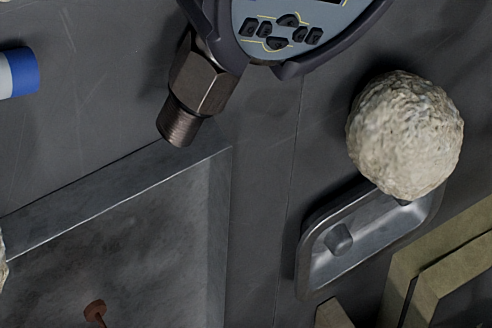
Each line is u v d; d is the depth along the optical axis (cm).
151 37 44.7
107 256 54.4
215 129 50.6
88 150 47.5
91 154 47.8
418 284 77.2
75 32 41.8
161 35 45.0
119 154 49.1
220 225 56.4
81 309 56.5
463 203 79.1
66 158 46.9
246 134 54.5
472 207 80.4
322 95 56.3
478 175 77.1
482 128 71.7
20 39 40.3
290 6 40.7
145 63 45.7
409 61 59.4
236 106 52.1
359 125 55.1
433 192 69.3
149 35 44.6
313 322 77.6
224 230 56.0
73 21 41.3
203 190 55.6
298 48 43.0
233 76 43.9
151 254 56.9
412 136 54.5
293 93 54.5
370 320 84.5
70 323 56.8
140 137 49.2
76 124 45.7
